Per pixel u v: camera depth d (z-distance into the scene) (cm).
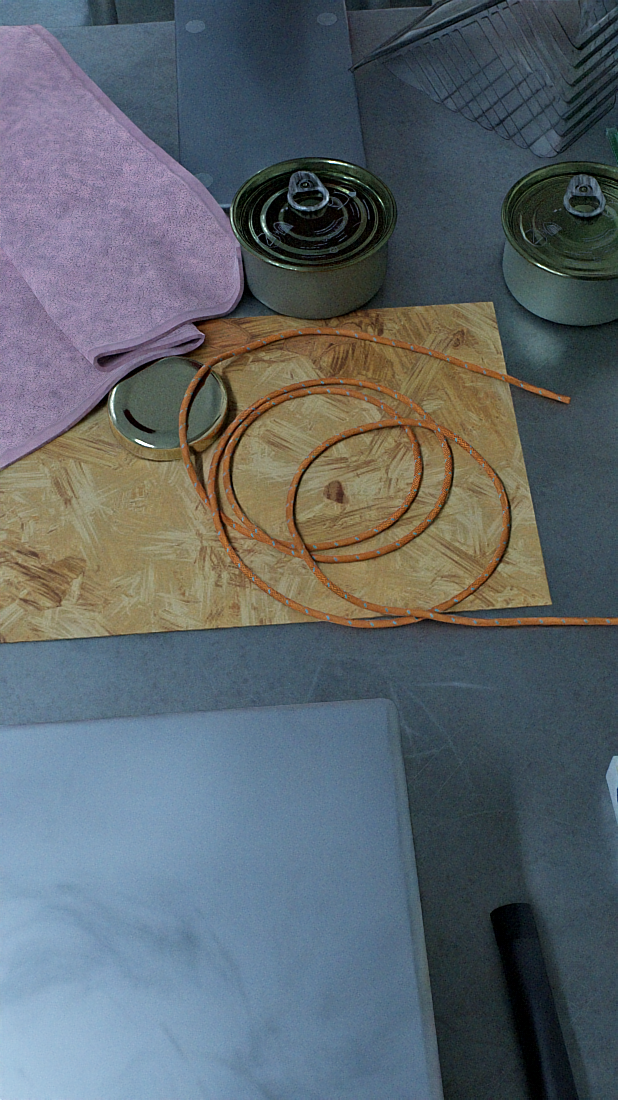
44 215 72.6
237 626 59.5
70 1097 41.0
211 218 72.5
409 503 62.5
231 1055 41.6
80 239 71.3
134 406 64.9
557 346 68.1
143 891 44.4
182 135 76.1
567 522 62.3
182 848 45.2
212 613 59.8
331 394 66.4
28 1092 41.1
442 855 53.8
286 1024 42.1
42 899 44.3
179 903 44.2
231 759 46.9
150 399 65.1
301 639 59.2
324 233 67.4
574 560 61.2
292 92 77.9
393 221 67.2
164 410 64.8
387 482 63.5
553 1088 47.6
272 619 59.6
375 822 45.6
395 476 63.7
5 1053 41.7
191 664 58.6
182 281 70.0
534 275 66.9
